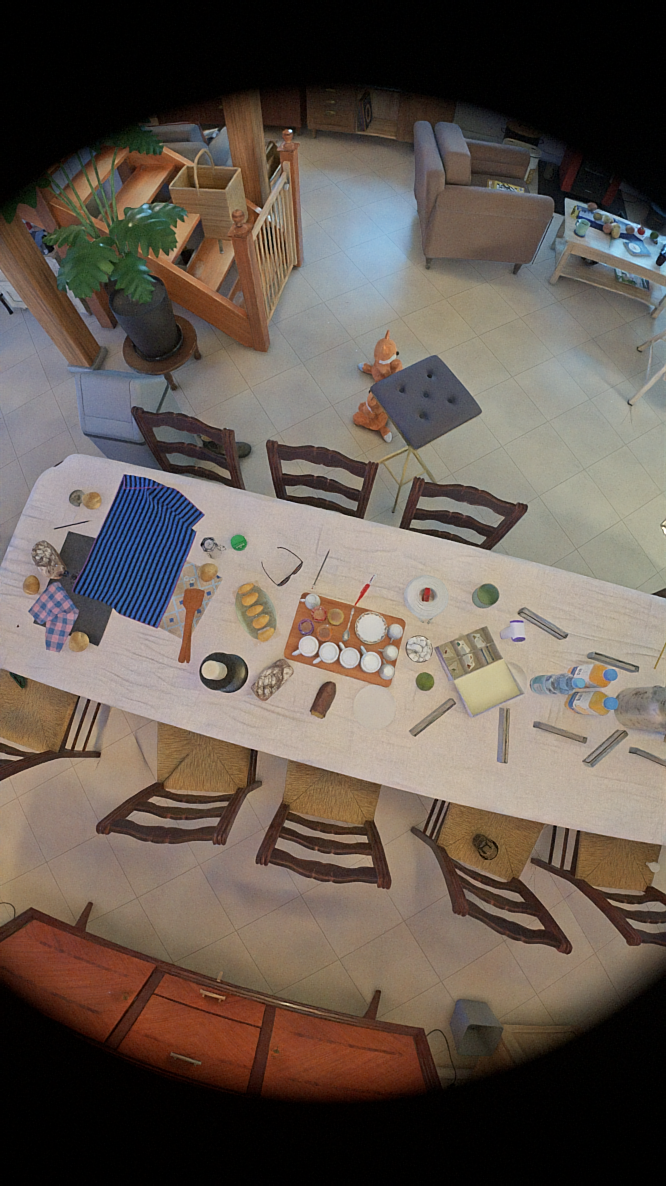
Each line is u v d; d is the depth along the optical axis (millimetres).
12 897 2177
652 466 2747
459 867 1720
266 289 2843
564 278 3111
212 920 2174
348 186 3338
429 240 2814
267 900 2199
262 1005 1759
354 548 1818
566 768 1627
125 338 2716
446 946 2139
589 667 1555
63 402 2864
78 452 2775
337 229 3209
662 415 2838
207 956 2130
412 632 1746
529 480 2718
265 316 2705
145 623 1752
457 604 1770
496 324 2993
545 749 1644
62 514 1863
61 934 1803
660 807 1583
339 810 1876
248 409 2833
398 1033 1740
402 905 2191
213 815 1602
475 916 1359
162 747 1936
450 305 3029
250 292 2446
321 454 1731
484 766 1631
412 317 3001
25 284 2145
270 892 2209
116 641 1741
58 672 1697
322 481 1890
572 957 2106
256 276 2373
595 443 2781
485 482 2715
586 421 2817
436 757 1639
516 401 2847
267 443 1721
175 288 2551
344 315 3004
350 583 1791
